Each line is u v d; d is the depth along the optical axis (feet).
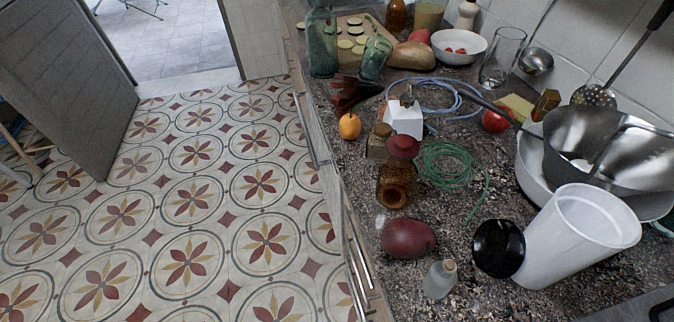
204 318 4.099
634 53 1.717
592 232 1.249
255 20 7.093
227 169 5.986
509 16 2.750
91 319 4.120
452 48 3.077
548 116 1.656
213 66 8.809
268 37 7.487
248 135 6.670
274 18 7.182
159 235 4.997
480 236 1.573
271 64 8.060
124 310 4.191
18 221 5.248
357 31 3.260
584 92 2.049
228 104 7.488
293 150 6.312
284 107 7.344
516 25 2.696
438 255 1.597
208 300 4.262
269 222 5.128
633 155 1.608
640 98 1.892
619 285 1.467
